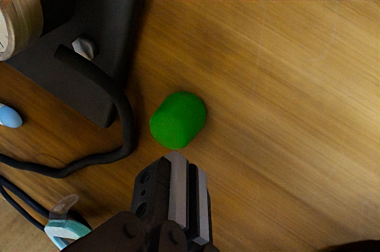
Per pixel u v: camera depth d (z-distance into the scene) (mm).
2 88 283
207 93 181
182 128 172
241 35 152
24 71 229
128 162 259
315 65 144
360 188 171
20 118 286
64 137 283
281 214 212
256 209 220
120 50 176
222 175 216
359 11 124
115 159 250
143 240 104
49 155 317
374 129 149
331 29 132
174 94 183
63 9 165
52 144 301
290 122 167
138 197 135
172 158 148
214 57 165
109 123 224
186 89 187
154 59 184
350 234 194
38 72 222
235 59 161
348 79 141
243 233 244
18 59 224
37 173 356
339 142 161
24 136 318
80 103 221
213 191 231
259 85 163
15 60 226
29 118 292
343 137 158
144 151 241
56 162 319
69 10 169
